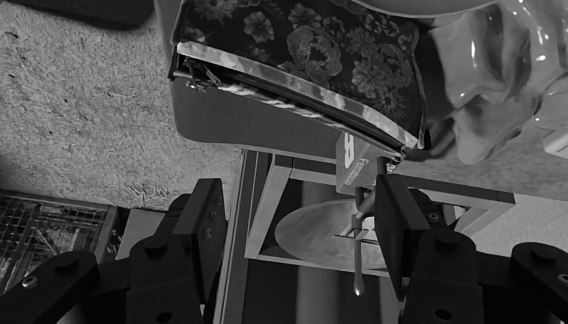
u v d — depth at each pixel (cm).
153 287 7.7
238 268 111.4
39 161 230.4
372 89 32.1
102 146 213.7
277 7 30.7
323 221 91.5
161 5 39.9
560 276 8.1
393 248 11.6
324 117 31.9
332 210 91.0
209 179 13.5
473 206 71.6
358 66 32.1
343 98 30.6
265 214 79.6
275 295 112.2
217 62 27.7
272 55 28.9
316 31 31.4
